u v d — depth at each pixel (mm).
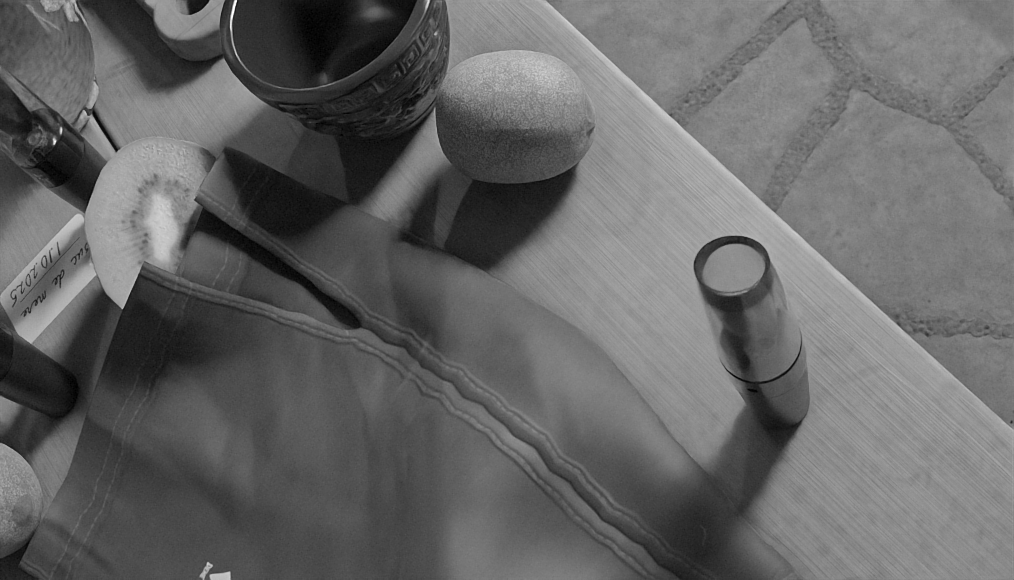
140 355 358
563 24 427
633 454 356
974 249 1311
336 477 358
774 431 370
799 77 1394
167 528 352
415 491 343
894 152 1357
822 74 1396
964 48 1408
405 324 374
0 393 335
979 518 359
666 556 349
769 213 398
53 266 390
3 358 327
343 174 404
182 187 364
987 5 1431
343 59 413
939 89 1388
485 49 423
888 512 360
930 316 1282
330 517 353
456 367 360
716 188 401
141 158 359
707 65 1401
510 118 363
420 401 357
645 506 353
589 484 353
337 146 409
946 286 1295
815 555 355
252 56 370
